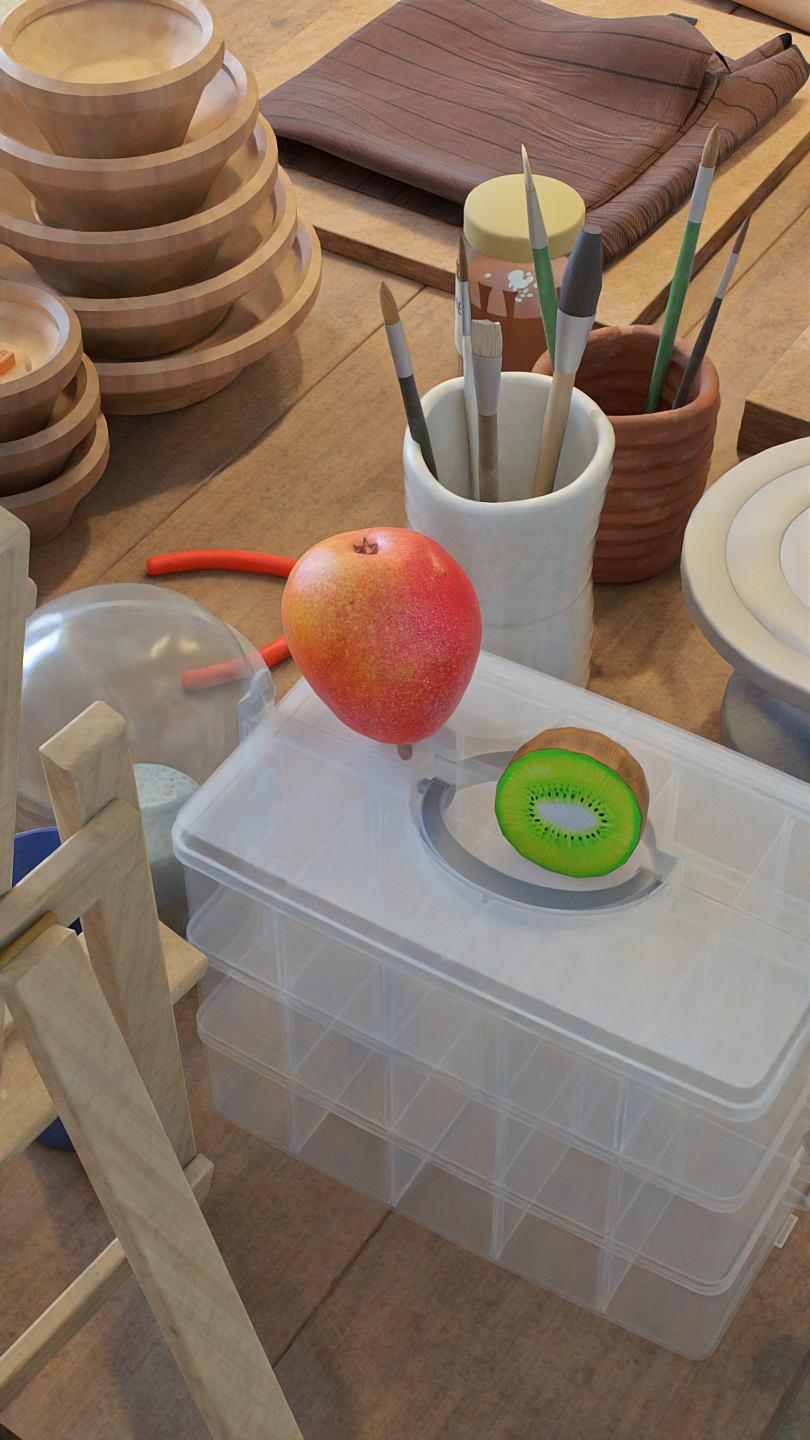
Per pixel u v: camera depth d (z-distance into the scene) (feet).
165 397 4.198
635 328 3.872
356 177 4.762
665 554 3.926
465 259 3.375
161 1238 1.963
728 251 4.675
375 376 4.373
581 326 3.367
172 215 4.076
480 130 4.843
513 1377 2.873
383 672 2.678
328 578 2.681
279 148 4.842
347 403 4.312
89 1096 1.869
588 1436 2.816
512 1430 2.822
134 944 2.185
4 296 3.914
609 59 4.921
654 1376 2.874
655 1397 2.853
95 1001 1.856
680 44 4.848
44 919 1.838
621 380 3.946
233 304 4.345
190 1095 3.181
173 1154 1.958
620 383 3.948
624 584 3.944
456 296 4.218
